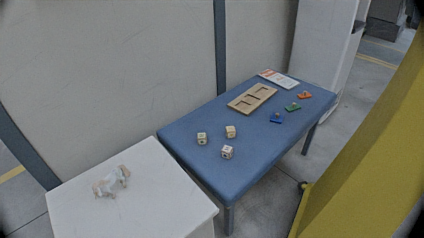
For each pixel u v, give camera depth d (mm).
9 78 484
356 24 1062
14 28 444
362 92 1691
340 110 1522
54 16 499
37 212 1004
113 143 809
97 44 610
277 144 729
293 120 823
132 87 758
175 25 762
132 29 663
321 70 1208
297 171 1134
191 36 834
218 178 636
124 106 771
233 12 927
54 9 491
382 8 2552
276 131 781
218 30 899
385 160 413
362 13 1104
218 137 776
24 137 565
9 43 451
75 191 622
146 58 744
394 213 449
